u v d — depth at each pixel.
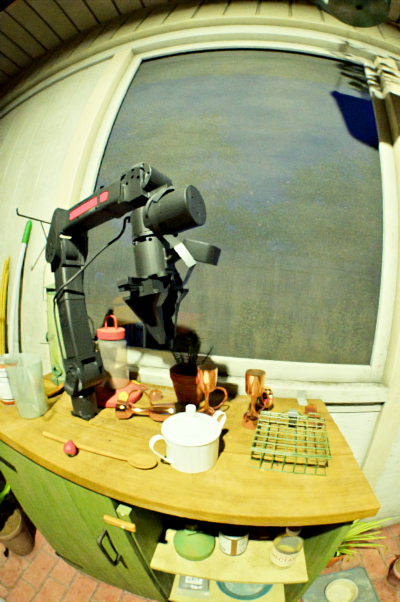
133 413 0.465
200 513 0.246
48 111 0.542
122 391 0.498
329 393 0.642
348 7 0.167
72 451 0.276
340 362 0.730
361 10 0.165
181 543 0.384
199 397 0.545
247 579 0.328
